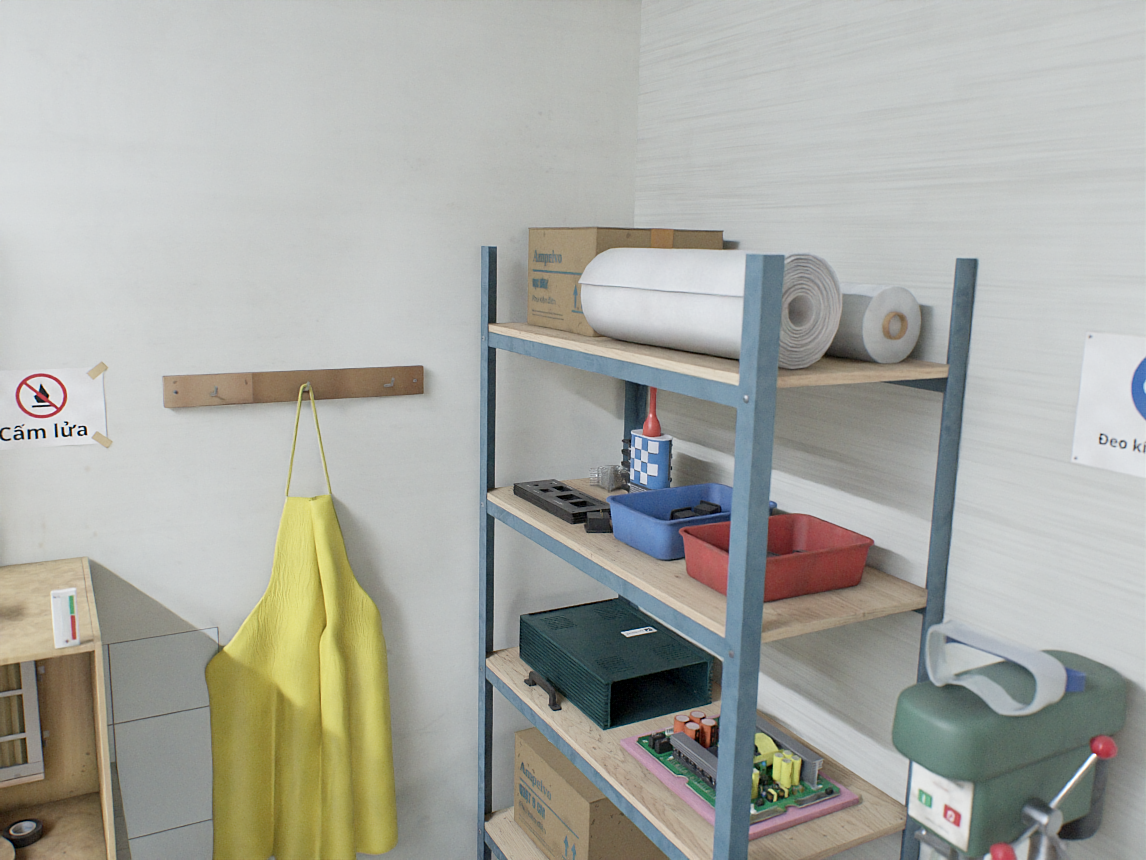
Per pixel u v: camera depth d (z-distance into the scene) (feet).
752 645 4.403
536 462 7.289
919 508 5.102
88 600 5.174
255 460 6.296
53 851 5.210
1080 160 4.195
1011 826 3.715
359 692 6.673
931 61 4.846
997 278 4.596
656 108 6.979
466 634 7.255
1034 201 4.400
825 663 5.811
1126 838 4.215
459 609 7.191
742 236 6.228
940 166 4.840
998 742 3.543
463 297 6.788
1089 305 4.202
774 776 5.386
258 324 6.160
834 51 5.418
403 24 6.273
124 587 6.046
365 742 6.720
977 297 4.701
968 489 4.821
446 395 6.852
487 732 7.287
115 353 5.796
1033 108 4.374
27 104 5.373
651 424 6.163
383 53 6.244
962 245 4.757
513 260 6.921
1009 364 4.569
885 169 5.152
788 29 5.730
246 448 6.256
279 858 6.614
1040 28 4.318
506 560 7.310
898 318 4.807
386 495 6.766
